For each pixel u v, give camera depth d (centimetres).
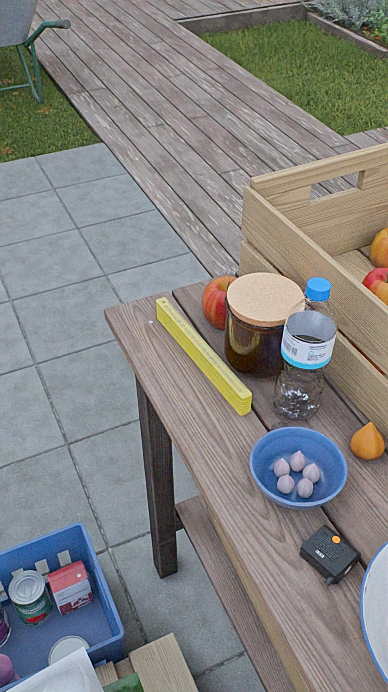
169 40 423.1
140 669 118.4
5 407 184.9
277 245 87.1
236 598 119.9
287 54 437.9
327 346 72.4
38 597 131.0
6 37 321.5
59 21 279.9
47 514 158.7
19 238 249.9
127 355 91.9
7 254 241.8
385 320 70.5
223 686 129.1
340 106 372.5
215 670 131.3
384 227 108.3
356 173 287.1
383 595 61.5
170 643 121.9
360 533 69.8
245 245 96.1
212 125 325.3
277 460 73.2
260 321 78.3
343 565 64.7
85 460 170.7
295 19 488.1
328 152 302.4
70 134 325.1
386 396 75.0
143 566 148.3
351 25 458.8
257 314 78.9
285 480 70.6
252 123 326.9
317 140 311.9
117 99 350.6
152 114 335.6
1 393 188.9
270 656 112.2
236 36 471.3
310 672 59.3
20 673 130.5
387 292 91.2
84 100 349.9
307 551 66.1
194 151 304.0
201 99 350.1
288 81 405.7
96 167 292.7
